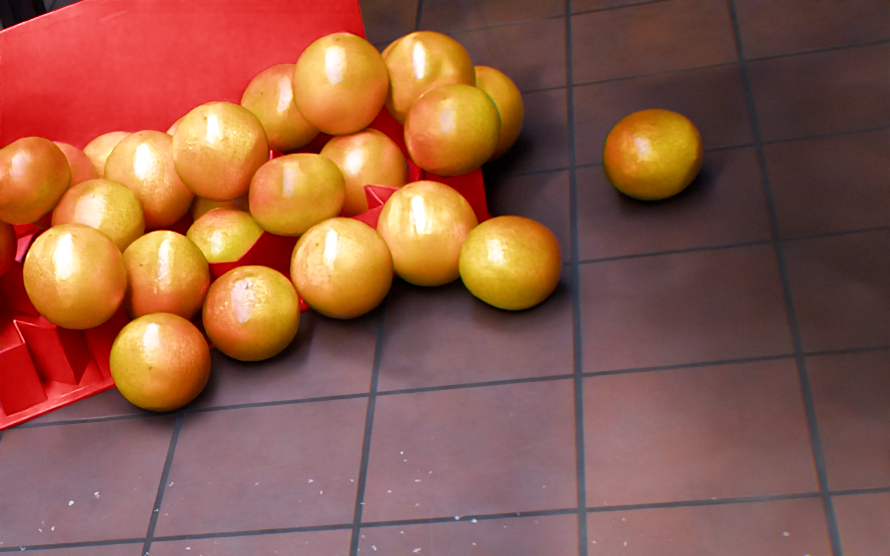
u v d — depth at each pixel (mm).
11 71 1550
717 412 1208
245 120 1418
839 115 1468
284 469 1283
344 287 1366
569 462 1207
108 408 1405
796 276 1307
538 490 1192
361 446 1281
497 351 1330
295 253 1390
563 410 1253
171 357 1340
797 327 1259
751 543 1100
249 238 1432
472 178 1436
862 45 1549
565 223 1446
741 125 1496
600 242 1410
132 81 1582
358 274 1364
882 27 1565
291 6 1589
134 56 1572
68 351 1422
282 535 1224
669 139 1394
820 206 1370
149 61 1578
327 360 1379
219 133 1407
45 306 1355
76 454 1366
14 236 1483
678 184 1404
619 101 1582
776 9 1642
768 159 1443
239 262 1415
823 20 1602
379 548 1187
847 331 1241
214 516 1261
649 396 1241
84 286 1339
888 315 1243
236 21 1582
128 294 1388
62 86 1568
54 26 1542
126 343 1351
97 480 1332
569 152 1534
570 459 1209
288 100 1498
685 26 1662
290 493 1259
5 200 1432
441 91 1418
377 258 1372
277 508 1249
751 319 1280
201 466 1312
